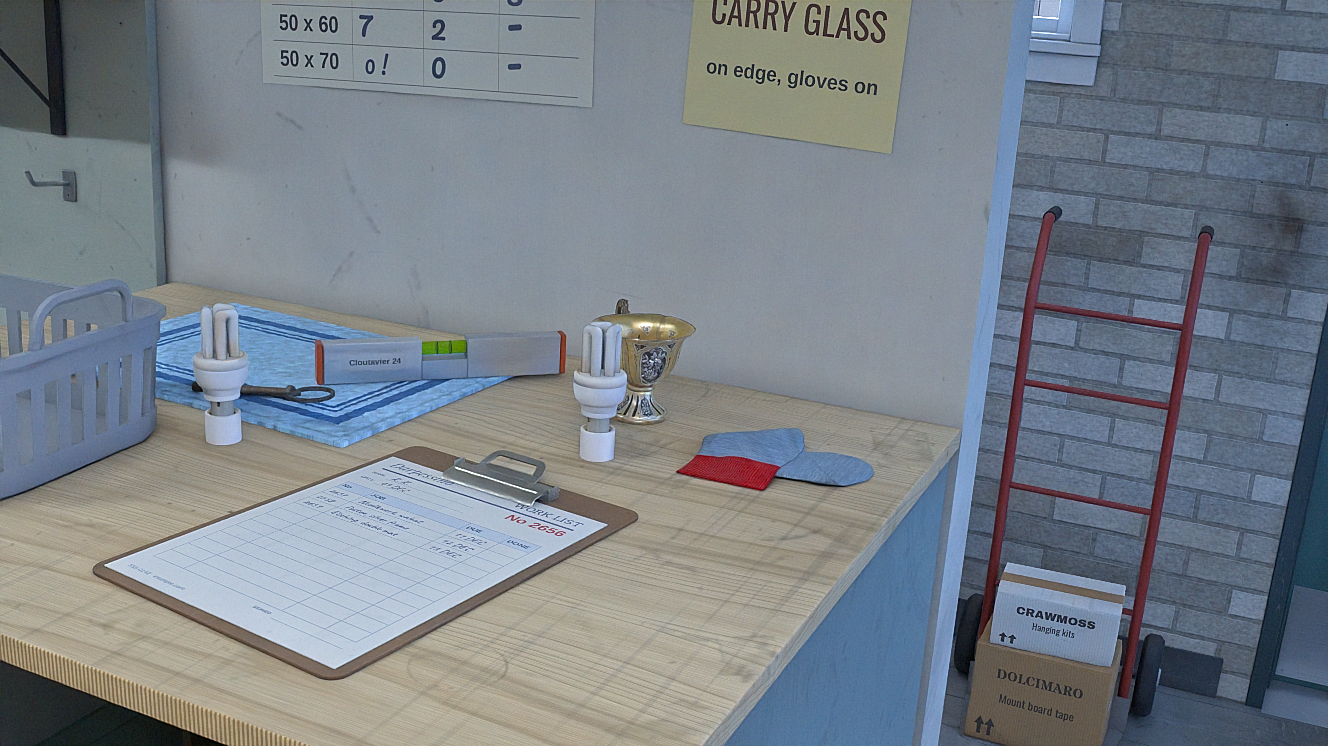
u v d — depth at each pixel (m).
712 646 0.833
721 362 1.363
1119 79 3.082
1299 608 3.335
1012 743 3.054
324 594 0.860
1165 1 3.000
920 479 1.136
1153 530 3.011
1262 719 3.236
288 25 1.486
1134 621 3.079
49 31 1.607
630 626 0.852
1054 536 3.406
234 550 0.914
